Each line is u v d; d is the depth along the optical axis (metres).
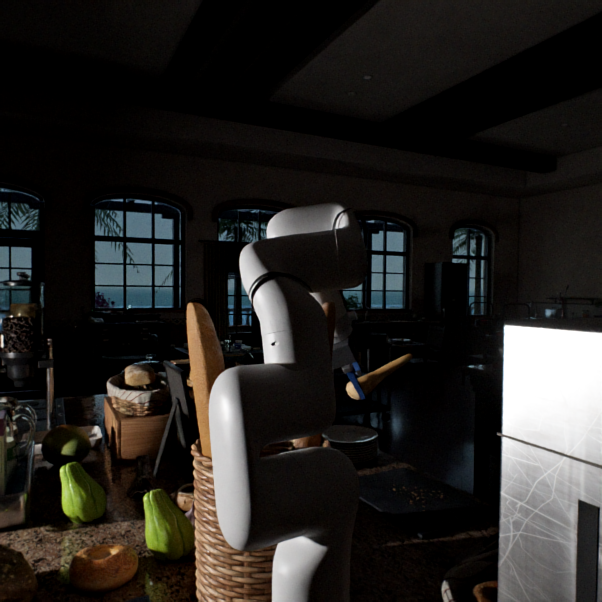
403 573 0.927
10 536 1.053
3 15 4.745
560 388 0.252
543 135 8.199
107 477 1.389
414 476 1.389
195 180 7.954
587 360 0.240
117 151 7.419
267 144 7.575
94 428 1.782
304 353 0.597
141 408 1.543
